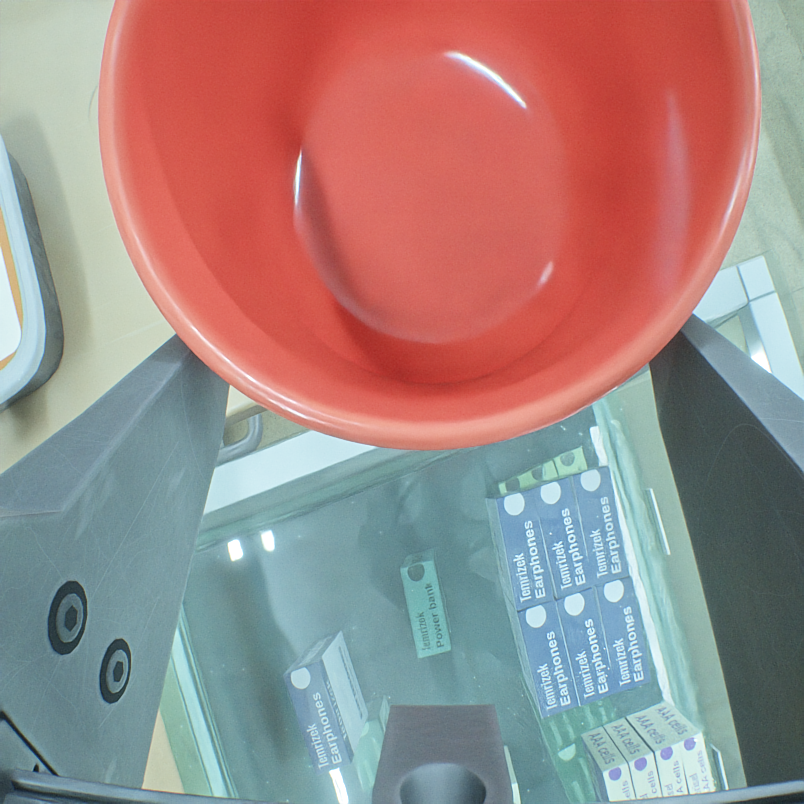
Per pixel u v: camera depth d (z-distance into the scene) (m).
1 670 0.067
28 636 0.072
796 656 0.079
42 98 0.424
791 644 0.080
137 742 0.097
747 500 0.090
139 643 0.098
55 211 0.416
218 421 0.122
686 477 0.110
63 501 0.079
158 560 0.103
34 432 0.403
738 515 0.093
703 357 0.100
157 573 0.103
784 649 0.082
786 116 1.293
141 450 0.096
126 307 0.406
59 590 0.078
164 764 0.364
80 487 0.081
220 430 0.123
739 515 0.093
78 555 0.082
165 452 0.103
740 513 0.092
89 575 0.084
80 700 0.082
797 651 0.079
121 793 0.065
